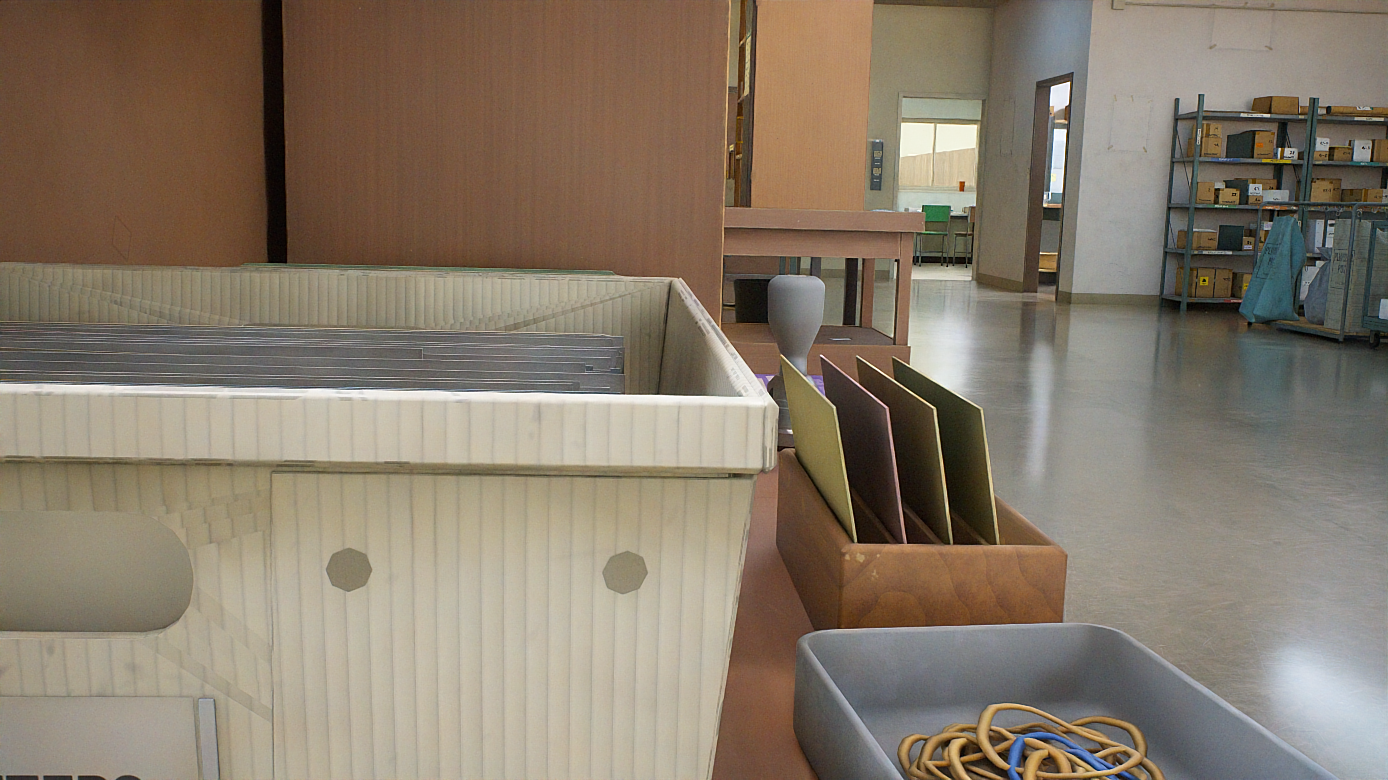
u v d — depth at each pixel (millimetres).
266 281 538
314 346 394
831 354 6221
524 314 545
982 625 382
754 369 6212
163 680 233
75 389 219
